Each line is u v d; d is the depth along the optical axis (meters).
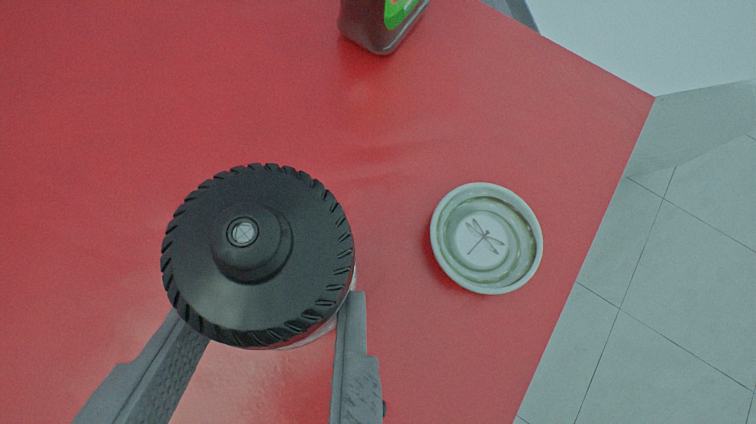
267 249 0.111
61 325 0.285
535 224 0.317
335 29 0.392
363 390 0.120
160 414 0.131
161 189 0.324
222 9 0.389
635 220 1.135
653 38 0.607
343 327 0.147
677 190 1.179
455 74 0.387
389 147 0.354
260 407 0.279
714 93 0.623
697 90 0.592
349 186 0.339
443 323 0.308
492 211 0.332
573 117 0.382
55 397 0.270
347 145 0.352
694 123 0.760
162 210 0.319
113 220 0.313
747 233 1.152
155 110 0.347
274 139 0.347
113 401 0.117
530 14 0.604
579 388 0.972
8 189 0.314
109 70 0.356
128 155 0.331
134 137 0.337
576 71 0.401
